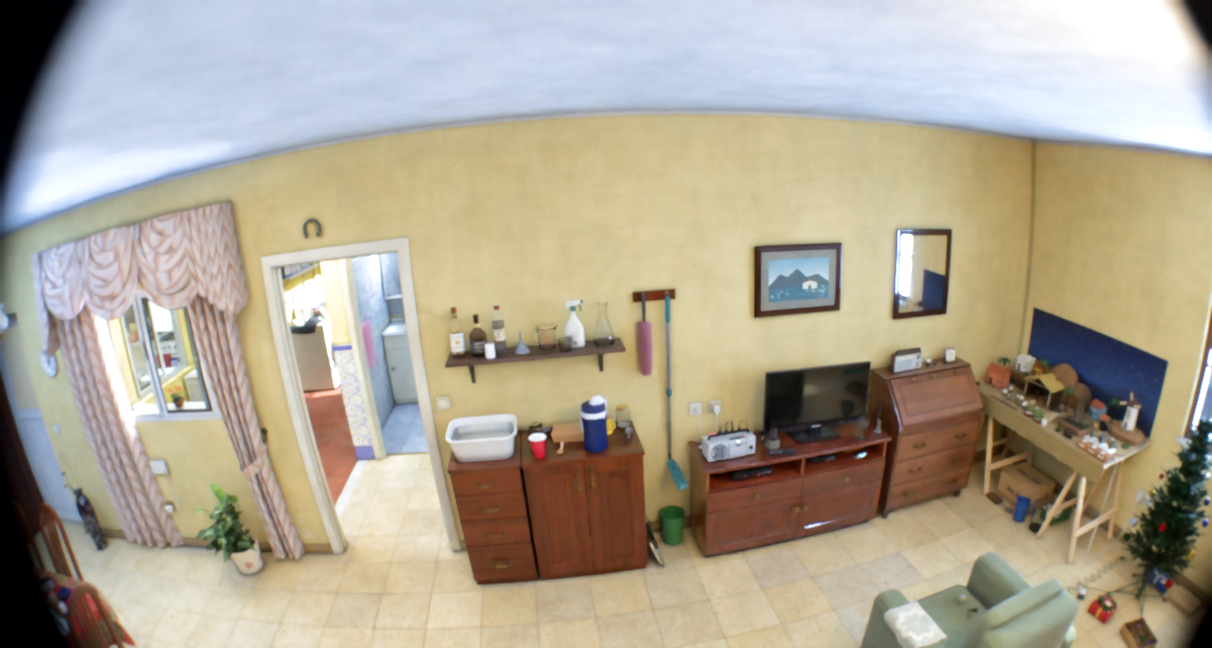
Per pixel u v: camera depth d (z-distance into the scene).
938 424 3.492
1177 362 2.363
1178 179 2.197
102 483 2.996
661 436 3.621
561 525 3.186
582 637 2.837
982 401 3.555
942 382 3.580
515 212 3.106
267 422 3.155
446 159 2.960
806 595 3.036
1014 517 3.338
